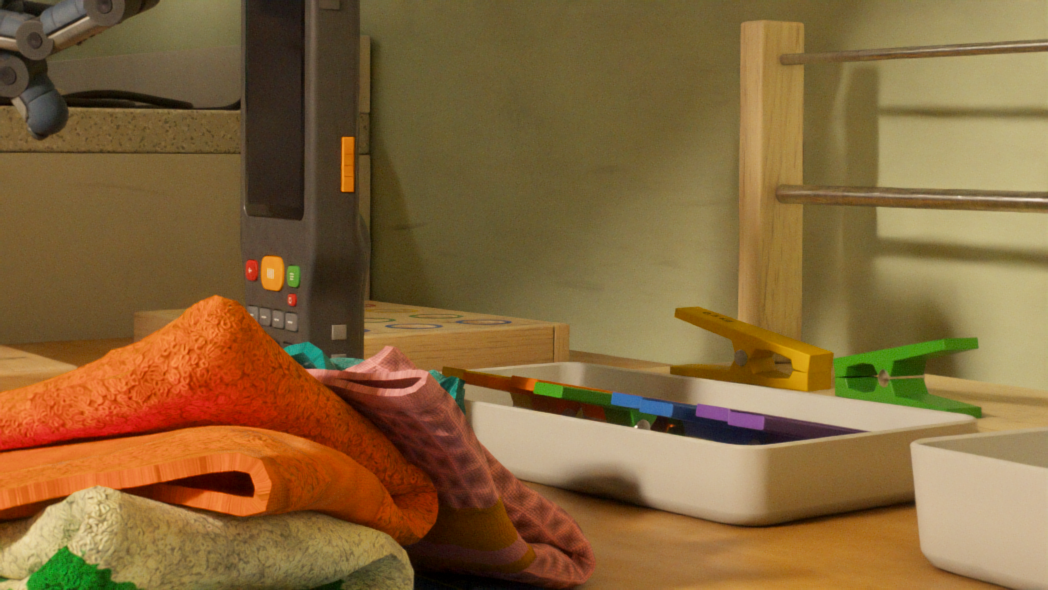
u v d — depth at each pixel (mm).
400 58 1469
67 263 1355
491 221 1372
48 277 1347
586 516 697
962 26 1019
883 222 1066
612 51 1260
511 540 548
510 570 557
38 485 448
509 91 1354
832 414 804
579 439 733
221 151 1423
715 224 1179
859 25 1080
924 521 607
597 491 730
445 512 552
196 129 1411
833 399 804
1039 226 979
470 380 816
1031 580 570
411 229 1458
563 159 1303
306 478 459
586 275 1283
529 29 1334
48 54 774
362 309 745
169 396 487
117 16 764
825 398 808
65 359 1205
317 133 724
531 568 558
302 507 474
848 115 1087
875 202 948
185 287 1408
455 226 1410
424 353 1099
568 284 1299
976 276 1012
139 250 1386
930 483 603
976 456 586
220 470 443
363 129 1493
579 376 929
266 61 760
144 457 466
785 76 1012
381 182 1493
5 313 1329
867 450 702
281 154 748
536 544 572
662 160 1219
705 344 1187
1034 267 982
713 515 681
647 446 703
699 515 688
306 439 491
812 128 1110
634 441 708
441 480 546
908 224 1051
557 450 744
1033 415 820
